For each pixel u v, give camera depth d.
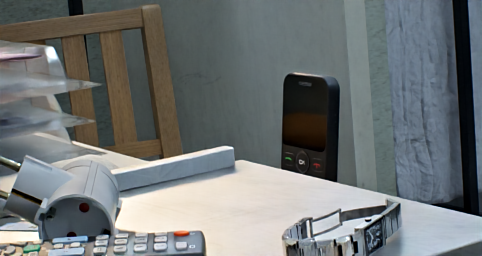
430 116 3.559
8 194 0.796
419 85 3.538
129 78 4.120
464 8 3.494
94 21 2.919
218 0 3.620
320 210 0.842
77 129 2.901
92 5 4.107
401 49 3.467
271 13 3.422
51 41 4.044
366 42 3.212
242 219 0.836
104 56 2.927
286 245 0.726
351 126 3.223
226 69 3.647
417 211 0.819
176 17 3.821
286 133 1.049
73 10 3.527
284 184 0.918
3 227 0.862
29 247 0.719
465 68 3.519
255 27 3.494
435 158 3.581
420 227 0.784
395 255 0.733
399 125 3.495
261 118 3.545
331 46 3.235
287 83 1.045
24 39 2.872
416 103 3.548
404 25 3.499
